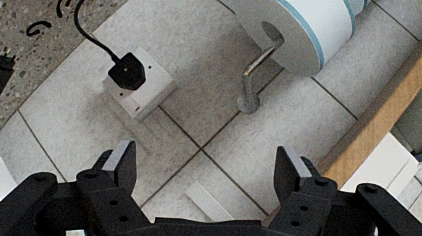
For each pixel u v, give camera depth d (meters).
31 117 0.574
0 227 0.080
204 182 0.513
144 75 0.518
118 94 0.526
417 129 0.495
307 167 0.147
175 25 0.586
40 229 0.111
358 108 0.516
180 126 0.539
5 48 0.464
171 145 0.532
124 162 0.138
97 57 0.588
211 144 0.526
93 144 0.547
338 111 0.518
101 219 0.083
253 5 0.410
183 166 0.522
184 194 0.511
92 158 0.541
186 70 0.562
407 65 0.364
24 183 0.106
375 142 0.274
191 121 0.539
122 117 0.553
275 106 0.531
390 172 0.327
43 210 0.109
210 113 0.539
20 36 0.474
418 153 0.407
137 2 0.609
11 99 0.552
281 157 0.155
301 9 0.357
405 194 0.472
